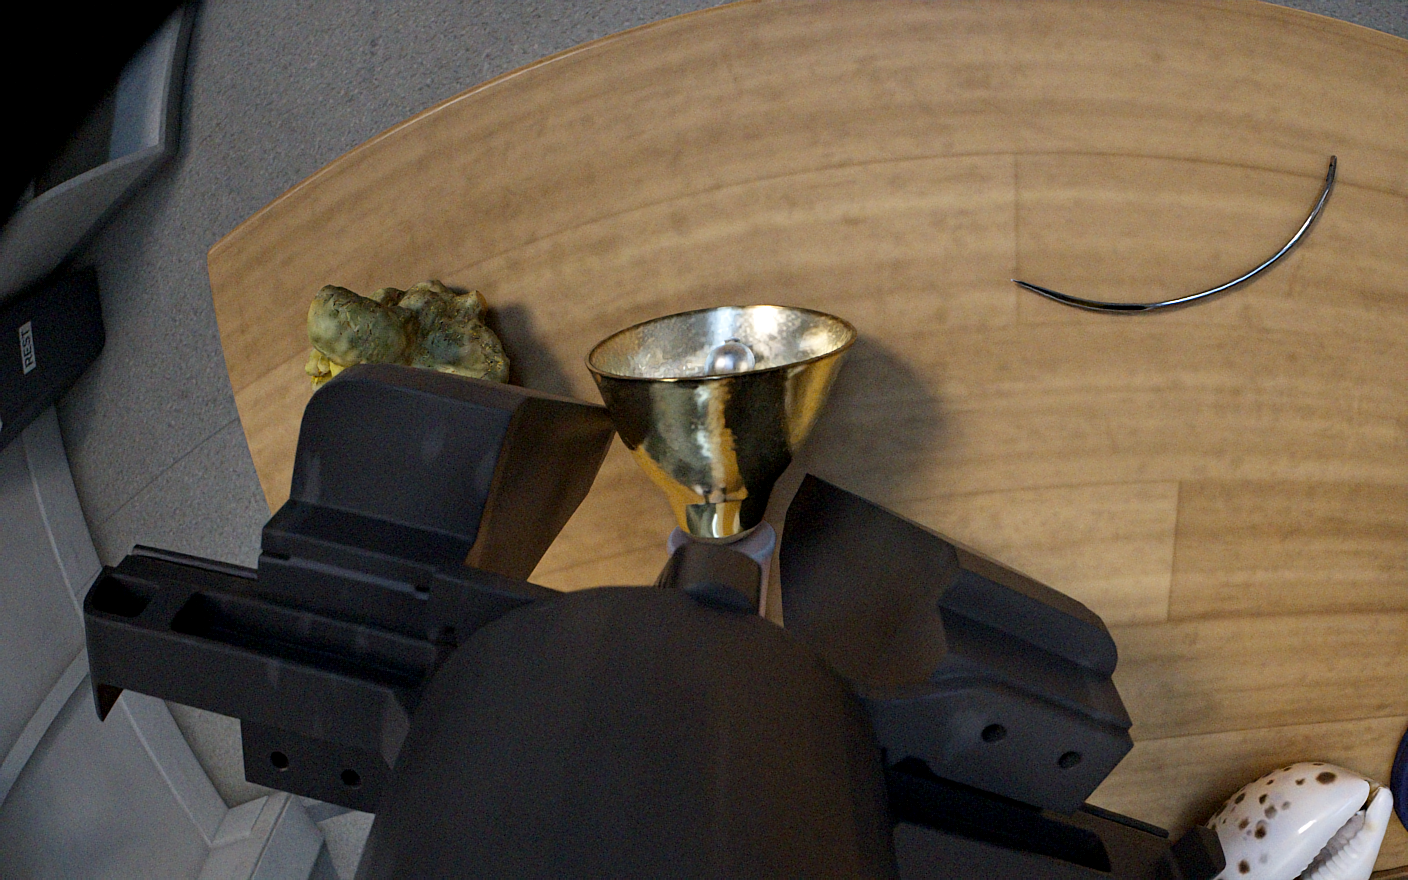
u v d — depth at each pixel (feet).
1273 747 0.830
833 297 0.441
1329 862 0.787
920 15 0.290
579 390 0.440
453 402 0.207
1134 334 0.497
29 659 1.456
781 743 0.214
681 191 0.354
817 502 0.466
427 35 1.040
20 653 1.369
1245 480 0.600
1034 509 0.594
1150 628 0.697
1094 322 0.486
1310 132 0.377
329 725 0.223
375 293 0.290
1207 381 0.531
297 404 0.351
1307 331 0.504
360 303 0.255
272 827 3.317
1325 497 0.619
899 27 0.295
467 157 0.275
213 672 0.184
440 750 0.176
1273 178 0.407
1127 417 0.547
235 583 0.195
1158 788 0.845
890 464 0.545
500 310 0.374
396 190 0.267
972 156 0.379
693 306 0.421
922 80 0.330
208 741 3.045
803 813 0.206
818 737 0.231
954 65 0.324
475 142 0.269
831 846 0.209
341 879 4.109
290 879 3.445
